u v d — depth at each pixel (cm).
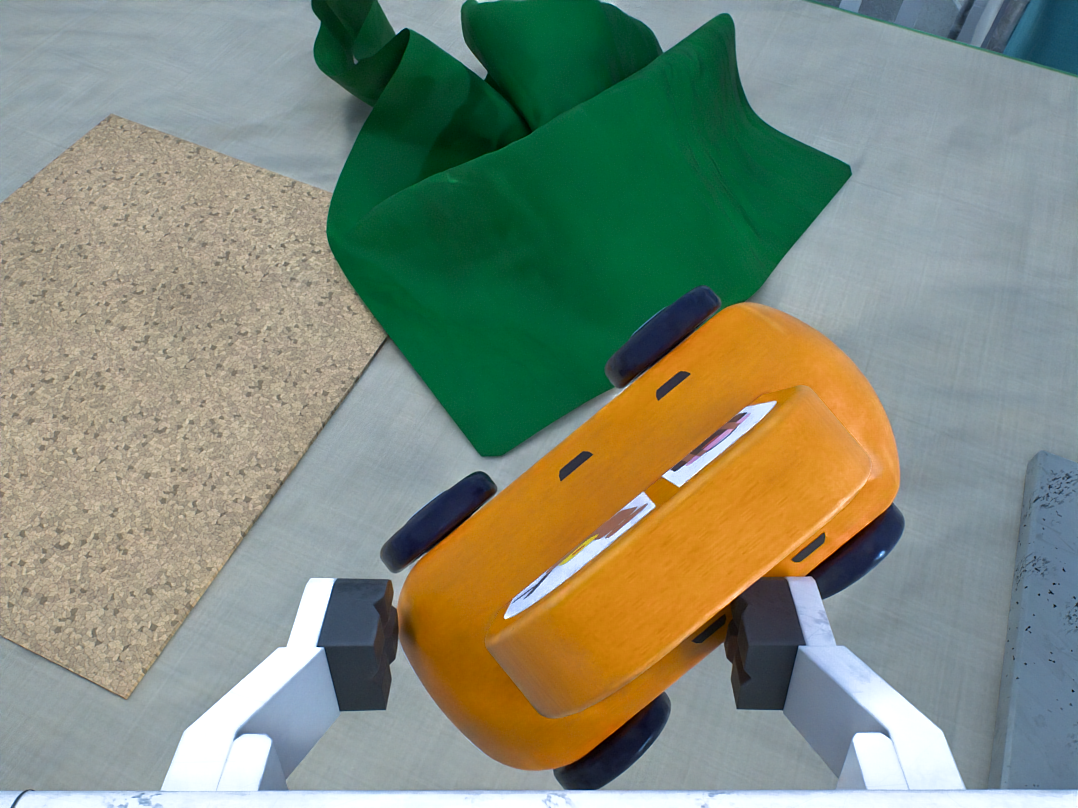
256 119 55.7
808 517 11.7
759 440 11.8
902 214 54.5
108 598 36.6
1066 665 36.5
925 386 46.5
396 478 41.2
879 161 57.4
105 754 33.4
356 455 41.8
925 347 48.2
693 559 11.8
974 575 40.2
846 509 15.9
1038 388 47.0
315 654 14.3
